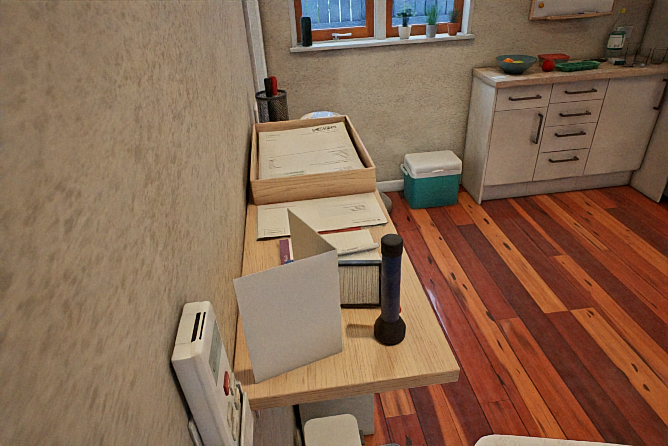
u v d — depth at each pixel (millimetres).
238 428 367
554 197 3264
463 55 2995
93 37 224
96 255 201
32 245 154
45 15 180
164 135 332
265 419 755
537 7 2881
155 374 259
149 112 302
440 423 1767
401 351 510
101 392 191
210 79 574
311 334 479
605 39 3065
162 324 281
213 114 567
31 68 165
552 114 2920
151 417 245
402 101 3110
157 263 284
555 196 3276
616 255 2637
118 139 242
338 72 2947
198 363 285
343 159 932
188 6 481
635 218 2970
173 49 391
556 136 3012
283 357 479
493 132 2934
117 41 257
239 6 1184
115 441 199
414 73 3016
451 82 3084
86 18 218
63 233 175
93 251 198
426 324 545
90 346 186
